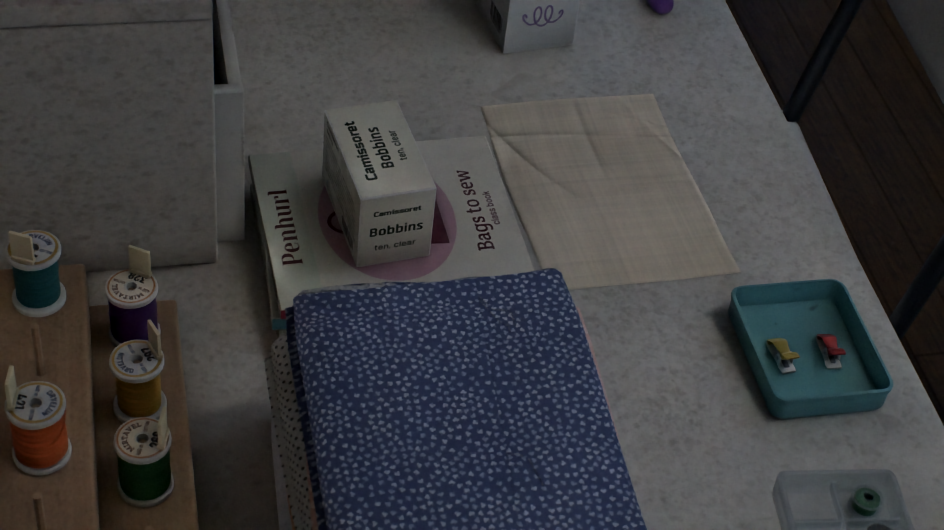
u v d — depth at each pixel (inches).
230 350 41.08
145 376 37.36
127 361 37.62
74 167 39.99
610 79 50.57
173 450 38.06
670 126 49.19
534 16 50.31
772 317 43.55
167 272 42.82
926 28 57.89
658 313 43.46
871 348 42.20
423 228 41.49
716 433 40.64
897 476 40.20
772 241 45.93
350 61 49.98
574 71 50.69
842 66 101.67
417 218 41.17
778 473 39.91
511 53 51.04
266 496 37.95
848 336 43.28
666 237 45.60
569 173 47.16
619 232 45.57
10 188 40.05
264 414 39.70
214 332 41.47
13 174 39.77
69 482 35.29
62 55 37.62
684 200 46.80
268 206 43.04
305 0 52.01
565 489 32.25
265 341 41.41
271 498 37.93
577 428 33.42
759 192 47.40
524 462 32.66
